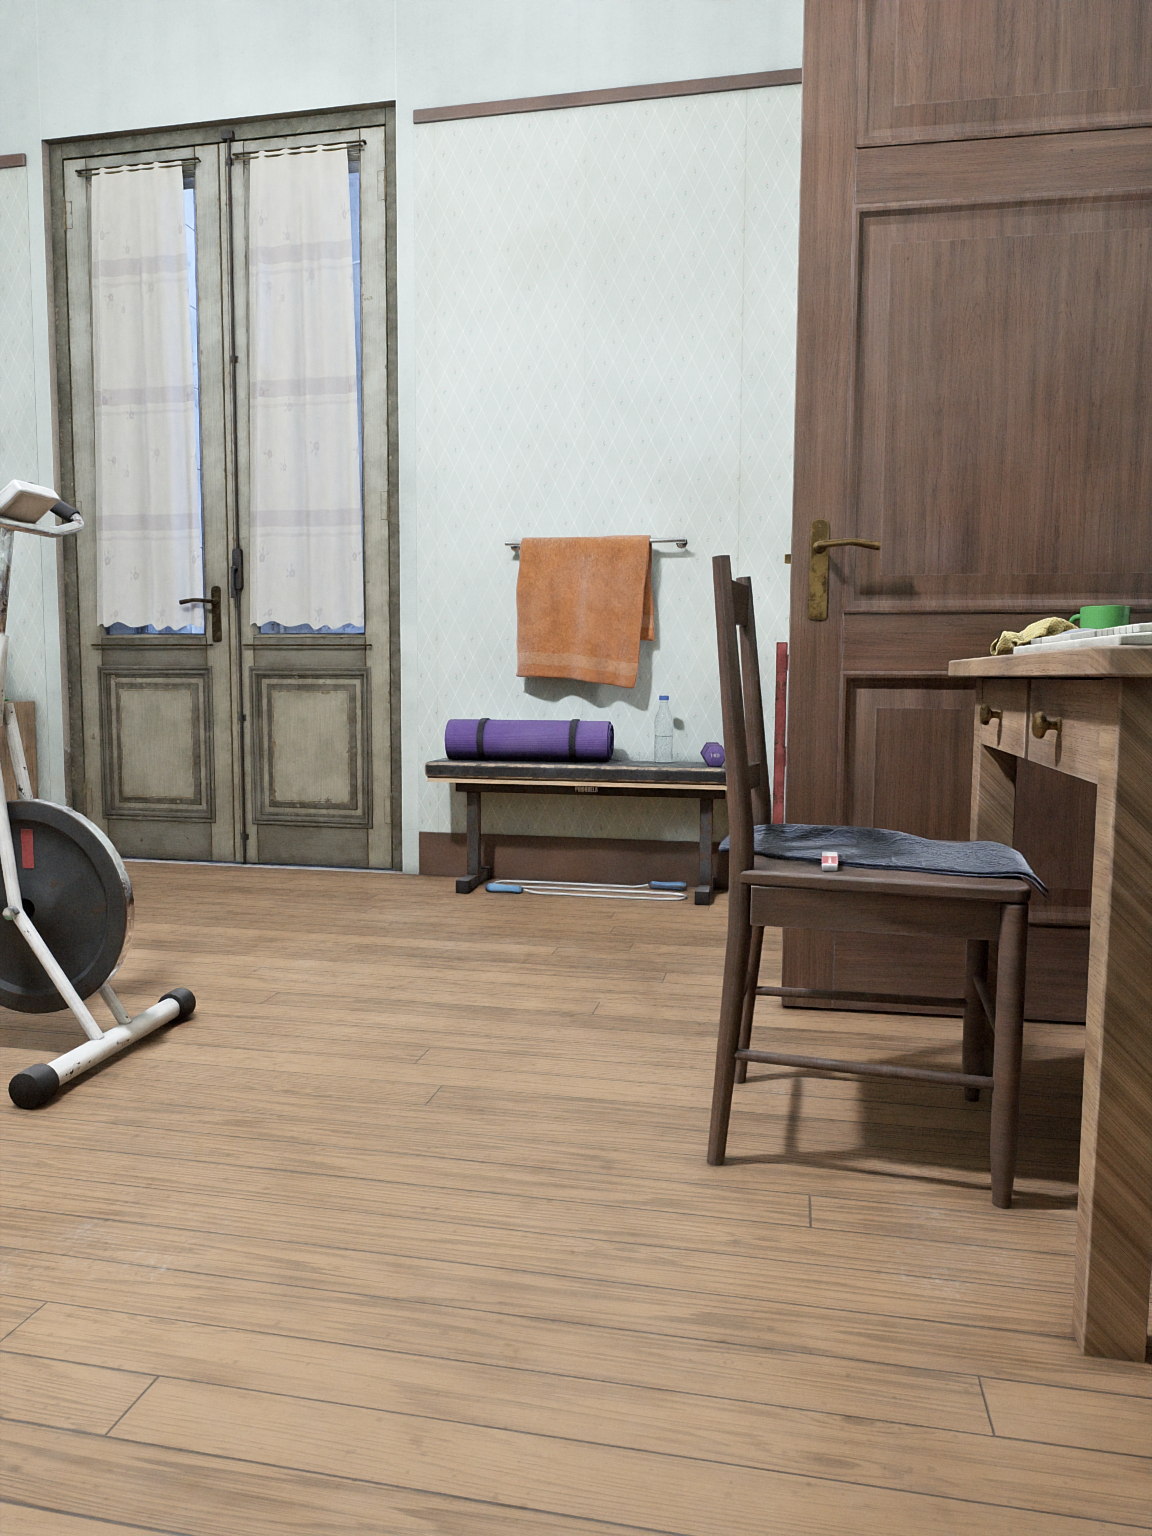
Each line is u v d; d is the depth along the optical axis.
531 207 3.578
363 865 3.961
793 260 3.422
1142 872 1.075
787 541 3.502
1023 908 1.410
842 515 2.211
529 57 3.538
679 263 3.496
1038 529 2.151
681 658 3.607
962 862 1.540
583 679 3.571
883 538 2.204
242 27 3.731
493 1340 1.159
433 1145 1.640
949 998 1.819
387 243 3.733
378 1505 0.927
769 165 3.412
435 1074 1.932
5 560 1.948
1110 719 1.092
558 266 3.577
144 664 4.074
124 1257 1.319
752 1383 1.090
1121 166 2.065
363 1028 2.181
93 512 4.062
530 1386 1.084
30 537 4.076
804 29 2.141
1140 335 2.088
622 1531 0.900
